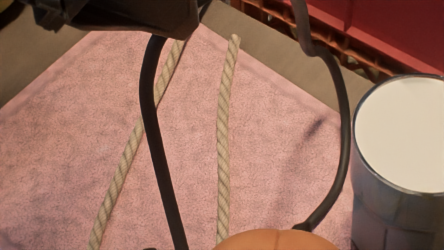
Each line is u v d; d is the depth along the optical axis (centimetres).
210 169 73.7
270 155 74.3
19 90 78.4
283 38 81.1
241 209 71.8
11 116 76.4
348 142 73.3
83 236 70.6
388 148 59.2
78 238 70.5
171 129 75.6
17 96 77.5
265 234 60.3
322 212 70.5
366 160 58.8
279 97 77.3
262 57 80.1
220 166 72.9
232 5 102.1
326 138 75.2
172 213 53.5
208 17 82.4
